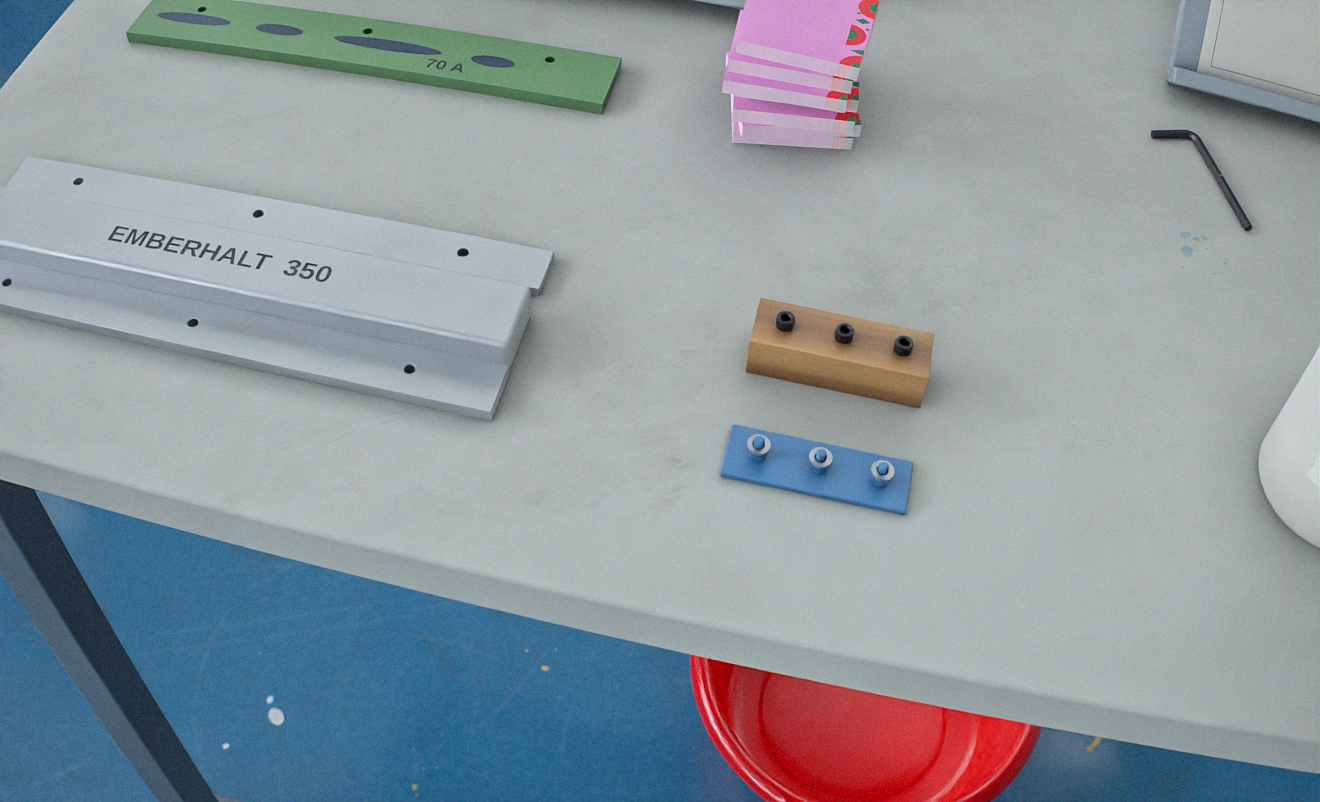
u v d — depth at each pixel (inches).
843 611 25.07
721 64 34.97
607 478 26.66
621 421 27.54
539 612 25.83
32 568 35.56
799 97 31.60
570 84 33.58
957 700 25.00
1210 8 34.73
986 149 33.50
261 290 28.02
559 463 26.82
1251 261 31.65
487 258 29.84
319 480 26.23
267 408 27.25
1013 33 36.77
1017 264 31.00
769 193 31.97
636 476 26.72
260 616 61.70
